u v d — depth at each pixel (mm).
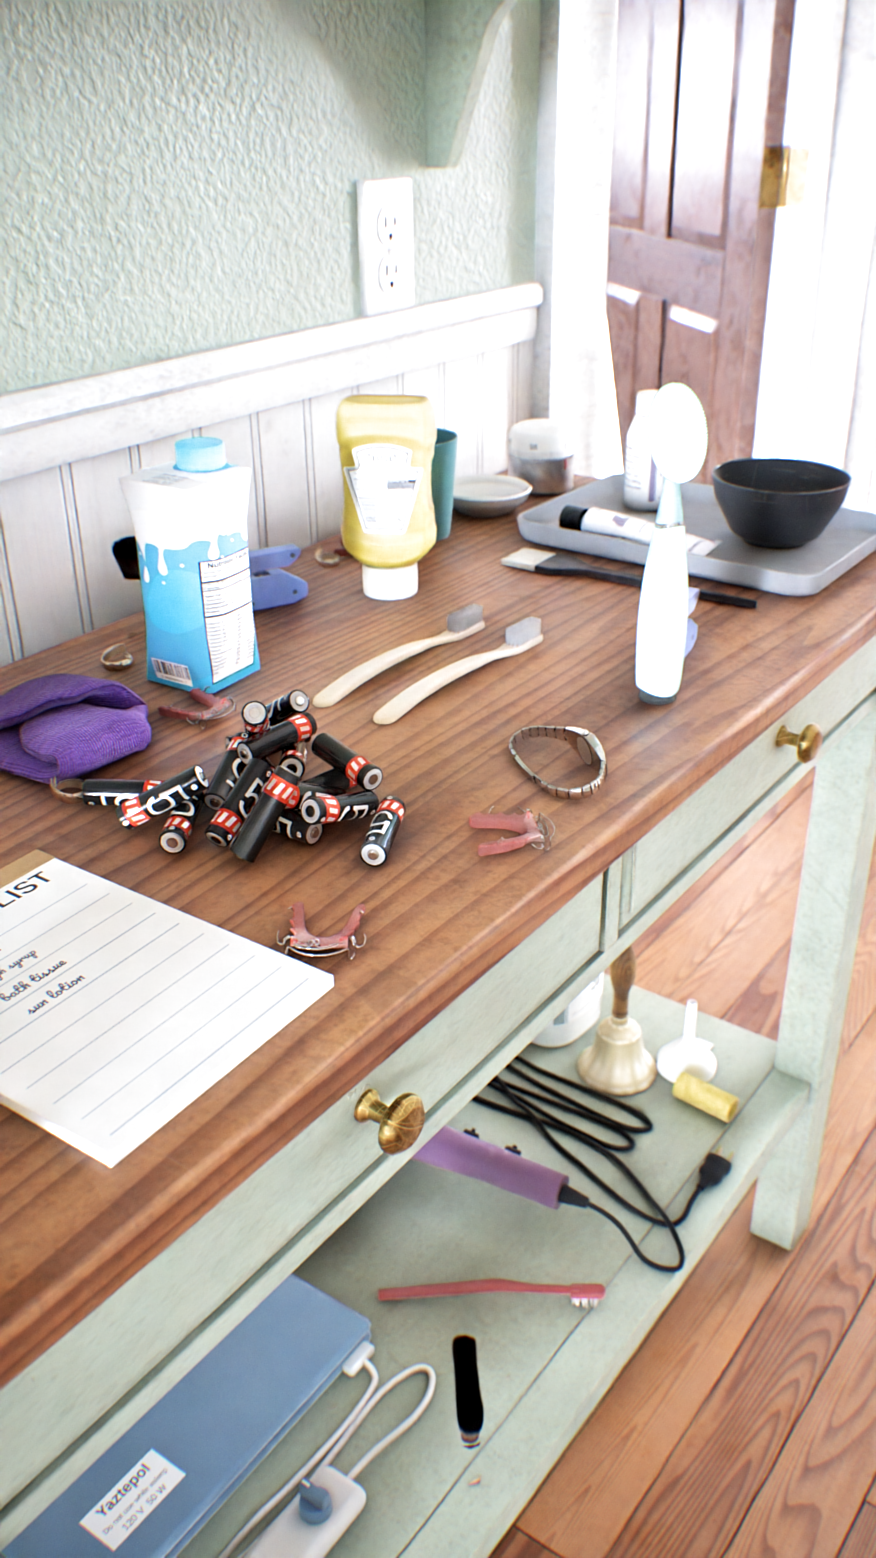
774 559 1048
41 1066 512
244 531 816
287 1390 998
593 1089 1331
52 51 818
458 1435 988
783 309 2167
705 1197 1199
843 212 2050
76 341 894
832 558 1049
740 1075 1347
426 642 891
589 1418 1271
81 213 869
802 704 961
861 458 2230
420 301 1183
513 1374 1035
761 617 949
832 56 1959
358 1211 1189
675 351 2478
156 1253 461
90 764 725
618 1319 1081
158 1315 517
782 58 2000
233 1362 1020
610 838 681
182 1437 963
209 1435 964
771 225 2116
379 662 855
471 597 991
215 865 654
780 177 2092
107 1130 480
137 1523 903
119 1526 901
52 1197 459
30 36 803
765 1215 1444
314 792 679
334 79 1022
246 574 827
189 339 976
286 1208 573
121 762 755
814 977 1282
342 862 656
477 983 662
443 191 1167
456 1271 1127
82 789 708
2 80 796
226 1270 548
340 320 1104
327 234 1063
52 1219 450
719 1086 1332
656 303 2533
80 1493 923
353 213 1081
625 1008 1314
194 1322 543
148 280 930
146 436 956
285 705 748
